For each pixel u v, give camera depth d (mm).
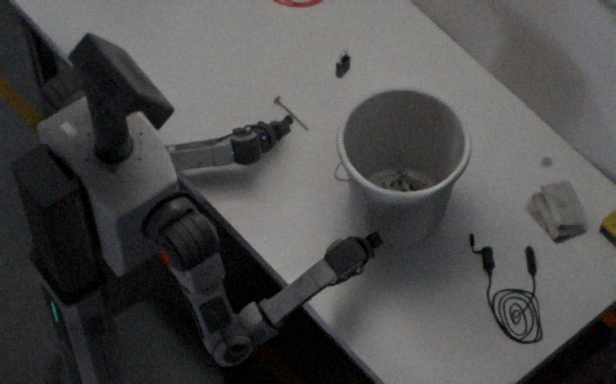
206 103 3646
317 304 3395
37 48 3942
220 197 3525
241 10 3774
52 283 3211
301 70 3689
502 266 3438
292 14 3767
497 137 3598
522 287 3414
